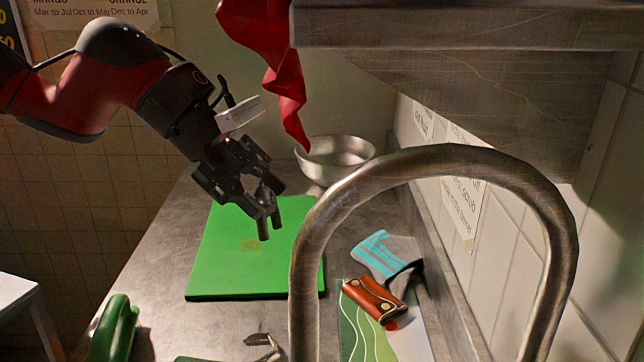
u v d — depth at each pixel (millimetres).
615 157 355
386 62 358
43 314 1021
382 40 256
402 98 1235
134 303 831
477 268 657
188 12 1243
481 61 358
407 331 770
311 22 251
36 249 1613
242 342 749
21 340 1828
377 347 738
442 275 768
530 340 368
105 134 1406
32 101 607
